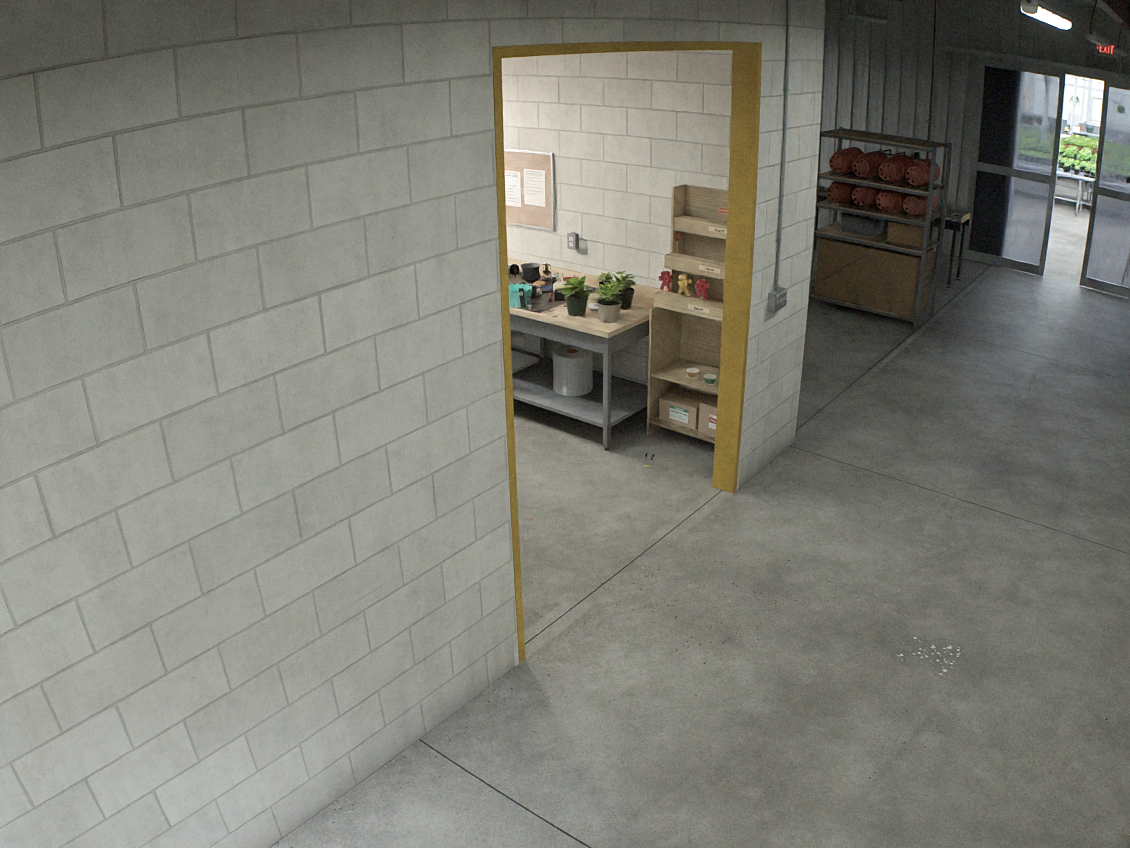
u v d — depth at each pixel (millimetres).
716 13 3973
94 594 2277
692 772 3485
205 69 2125
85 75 1856
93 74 1873
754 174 4674
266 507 2723
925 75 10396
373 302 2855
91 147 1937
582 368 6362
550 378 6760
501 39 2953
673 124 5706
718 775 3463
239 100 2241
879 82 10840
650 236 6160
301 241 2559
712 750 3595
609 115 5995
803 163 5146
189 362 2363
